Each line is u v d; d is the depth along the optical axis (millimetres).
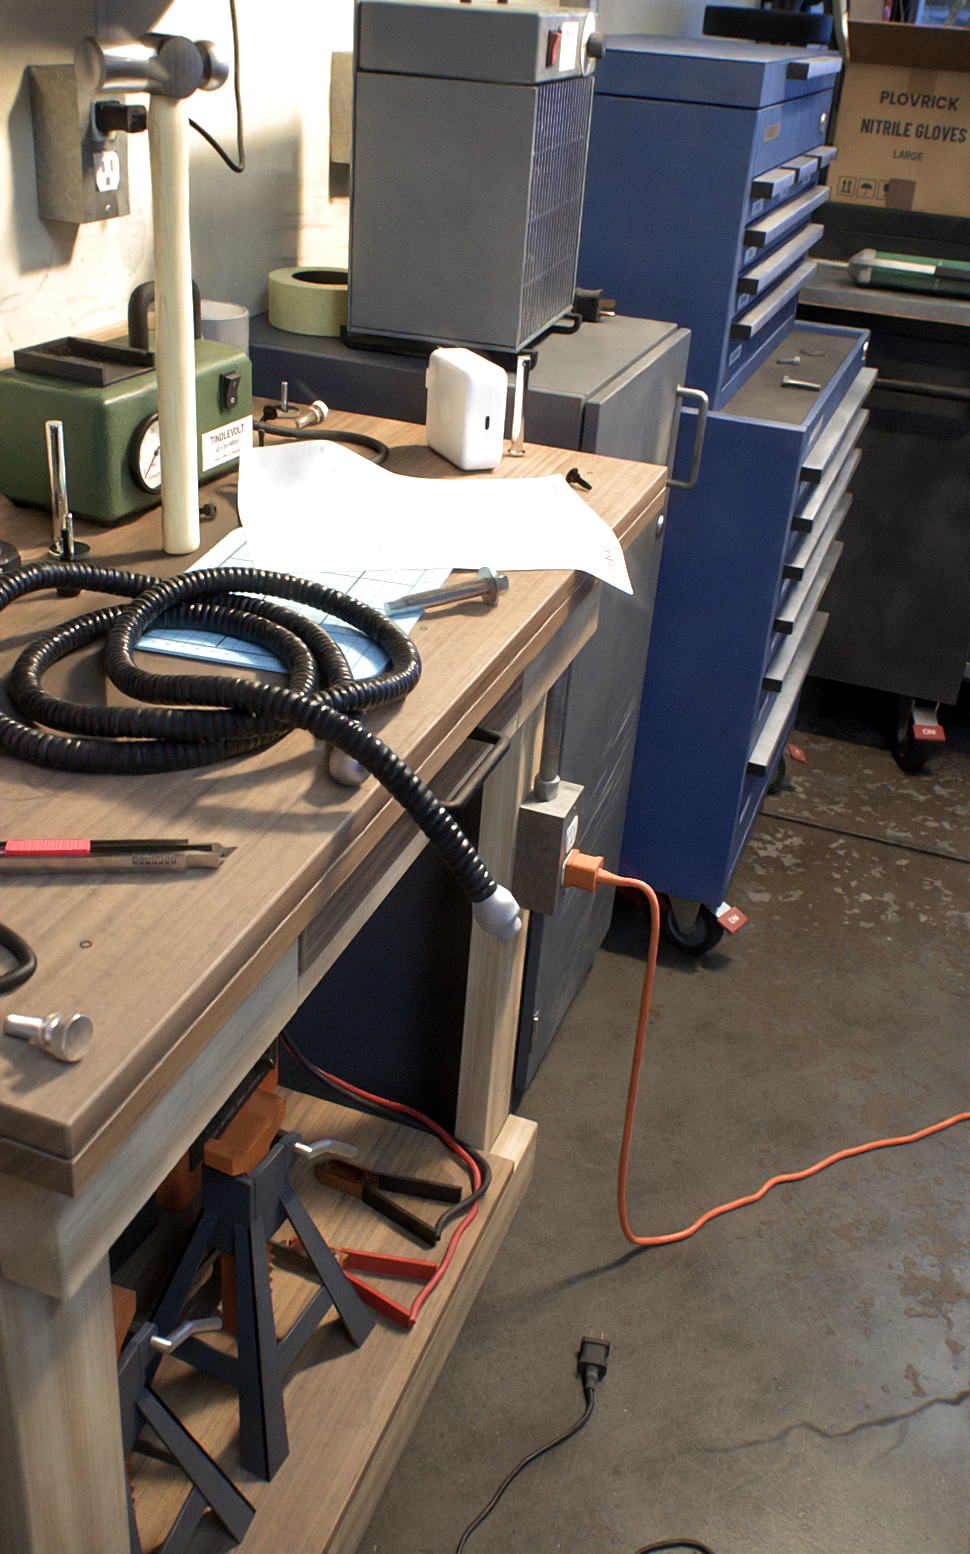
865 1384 1545
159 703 794
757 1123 1891
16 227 1205
